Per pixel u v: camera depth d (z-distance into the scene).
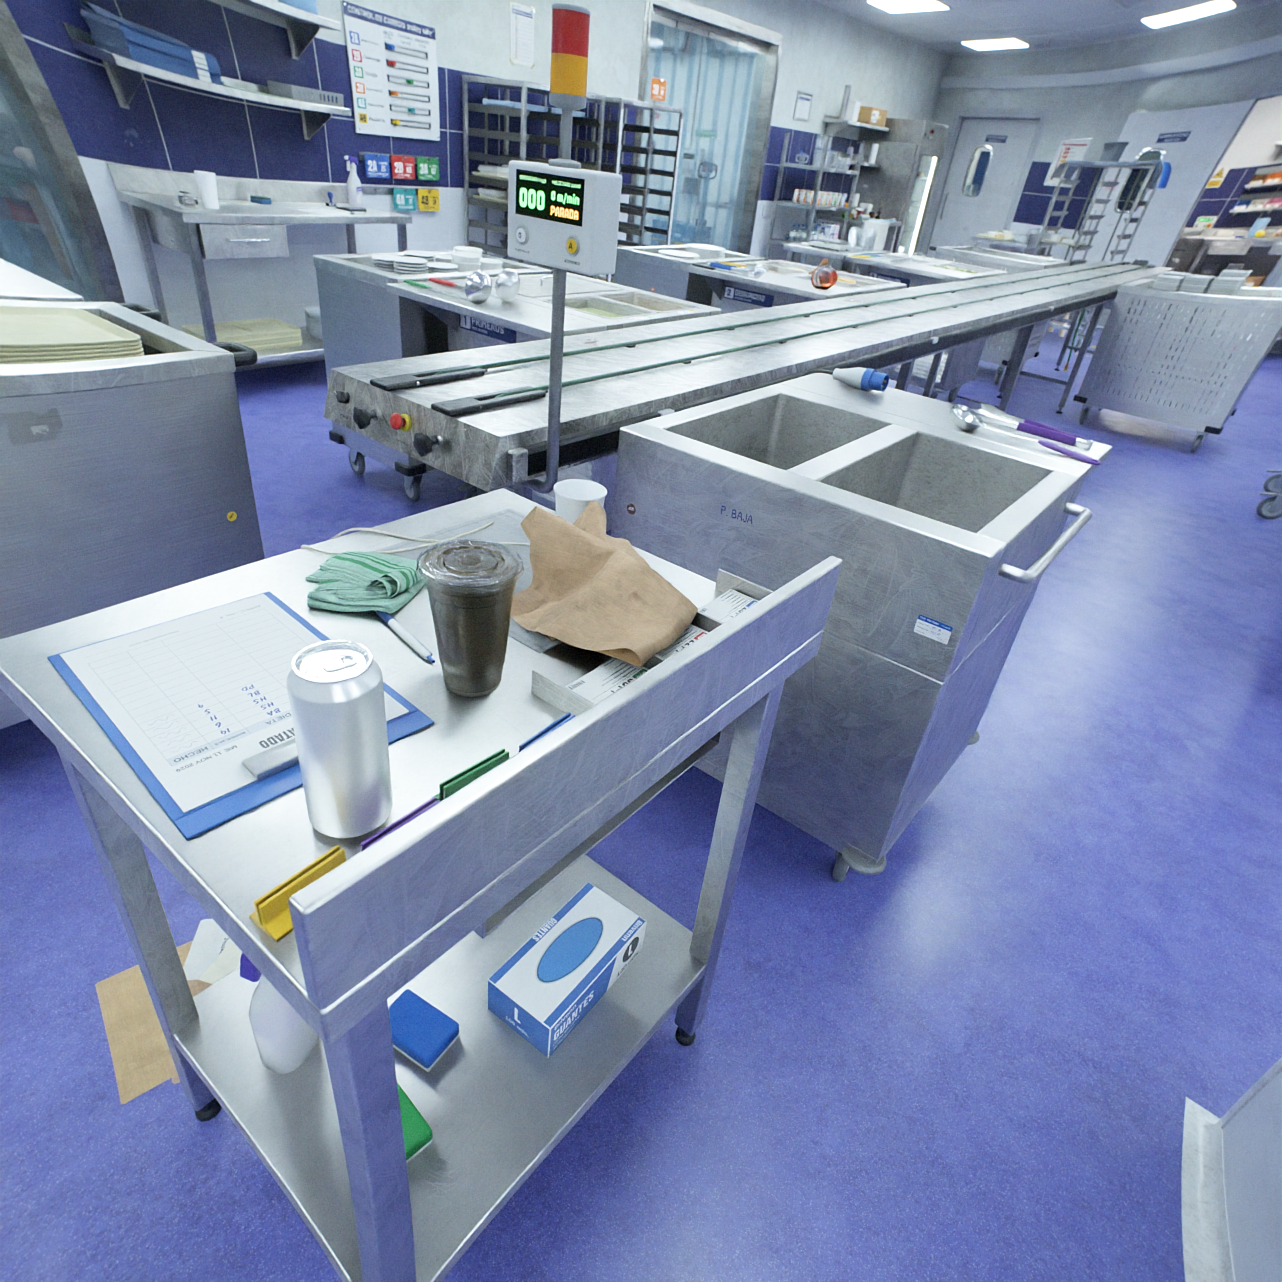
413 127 4.990
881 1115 1.401
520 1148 1.065
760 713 1.052
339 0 4.449
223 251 3.895
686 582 1.088
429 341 3.041
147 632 0.852
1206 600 3.381
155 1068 1.346
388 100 4.805
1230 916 1.883
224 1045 1.140
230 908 0.580
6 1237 1.191
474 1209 1.000
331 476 3.553
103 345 1.728
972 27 8.490
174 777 0.678
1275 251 11.740
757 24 7.093
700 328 2.624
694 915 1.723
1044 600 3.220
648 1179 1.276
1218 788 2.291
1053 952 1.738
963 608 1.329
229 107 4.223
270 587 0.964
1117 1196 1.346
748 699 0.904
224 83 3.994
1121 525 4.050
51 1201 1.212
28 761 1.910
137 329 1.942
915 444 1.852
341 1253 0.954
